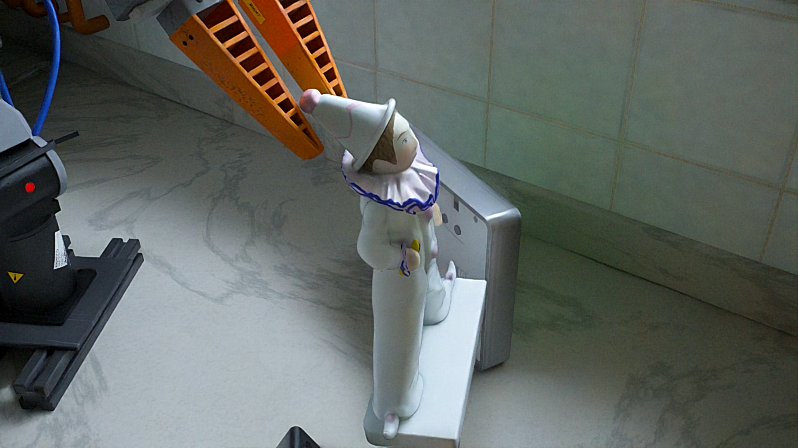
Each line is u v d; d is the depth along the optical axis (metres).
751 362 0.711
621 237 0.801
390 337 0.490
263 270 0.829
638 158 0.762
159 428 0.654
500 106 0.830
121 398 0.682
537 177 0.845
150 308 0.780
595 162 0.793
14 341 0.689
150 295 0.797
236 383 0.696
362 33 0.898
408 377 0.494
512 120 0.830
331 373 0.705
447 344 0.548
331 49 0.939
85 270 0.766
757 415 0.660
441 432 0.488
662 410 0.666
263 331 0.751
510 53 0.793
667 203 0.765
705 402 0.672
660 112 0.726
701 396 0.678
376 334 0.496
